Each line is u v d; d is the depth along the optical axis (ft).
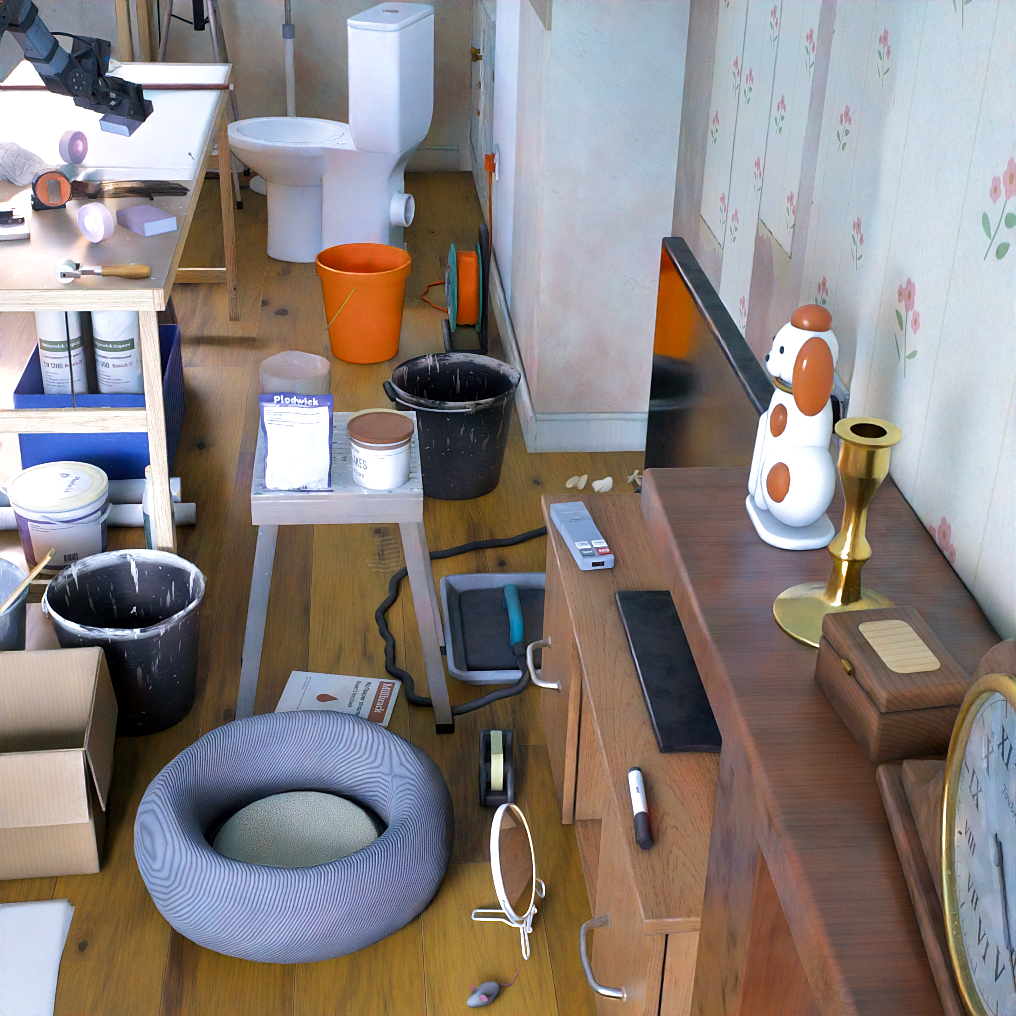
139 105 10.473
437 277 15.992
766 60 8.855
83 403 11.232
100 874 7.845
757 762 2.925
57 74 9.601
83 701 8.407
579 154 11.295
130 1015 7.020
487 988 7.111
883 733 2.892
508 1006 7.133
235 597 10.265
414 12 15.131
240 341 14.278
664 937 5.517
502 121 14.598
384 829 8.127
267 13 18.475
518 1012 7.102
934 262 3.703
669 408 7.005
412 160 19.416
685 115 11.072
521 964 7.371
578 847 8.122
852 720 2.991
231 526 11.131
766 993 4.172
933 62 3.687
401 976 7.280
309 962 7.344
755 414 5.478
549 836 8.204
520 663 9.327
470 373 11.935
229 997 7.133
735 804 4.167
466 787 8.552
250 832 7.917
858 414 4.289
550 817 8.343
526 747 8.892
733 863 4.202
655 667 6.771
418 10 15.232
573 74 11.014
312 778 8.265
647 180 11.435
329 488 8.132
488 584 10.371
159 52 17.611
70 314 11.086
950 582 3.540
